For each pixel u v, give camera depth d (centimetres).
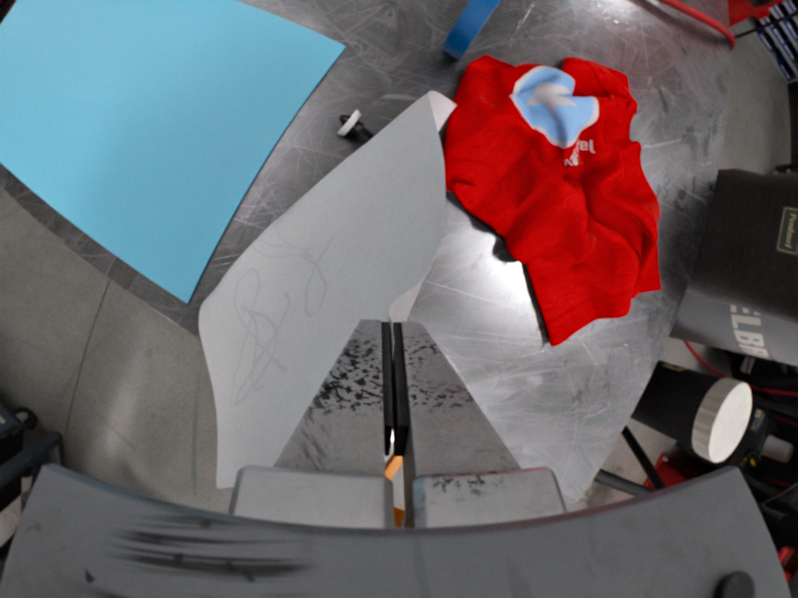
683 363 145.0
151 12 25.7
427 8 30.2
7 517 97.4
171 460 113.8
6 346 99.0
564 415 34.6
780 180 27.9
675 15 35.2
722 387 42.0
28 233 99.4
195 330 29.0
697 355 144.0
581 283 33.3
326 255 21.1
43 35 23.0
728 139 145.8
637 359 35.7
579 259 31.4
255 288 24.4
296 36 28.4
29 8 21.5
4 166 24.0
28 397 101.9
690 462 152.4
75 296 105.2
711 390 43.1
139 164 27.1
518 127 28.5
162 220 27.8
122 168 26.8
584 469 35.5
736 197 34.2
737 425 41.0
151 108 26.8
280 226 25.2
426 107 21.5
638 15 34.0
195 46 27.0
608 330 34.8
